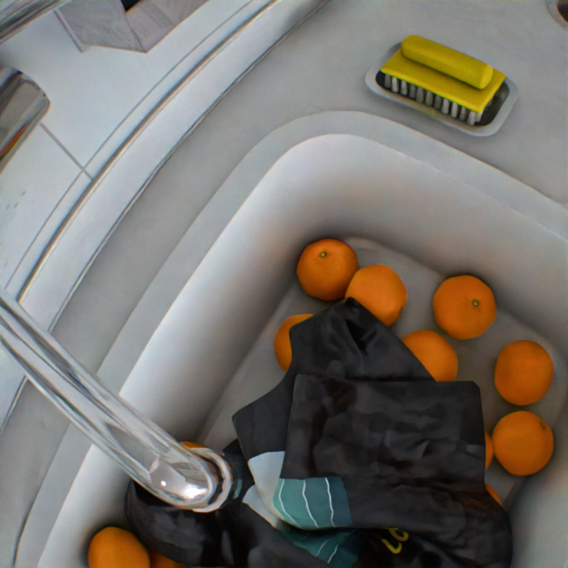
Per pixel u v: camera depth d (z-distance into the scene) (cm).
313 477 33.3
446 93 33.1
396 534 38.9
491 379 45.0
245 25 34.0
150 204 36.3
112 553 33.7
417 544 38.0
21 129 16.3
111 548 33.9
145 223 35.9
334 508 33.2
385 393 38.5
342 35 39.3
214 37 32.7
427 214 40.1
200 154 37.0
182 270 34.0
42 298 32.0
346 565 34.0
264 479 36.1
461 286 41.8
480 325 41.9
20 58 18.3
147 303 33.7
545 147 35.0
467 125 34.2
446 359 40.5
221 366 43.8
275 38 38.9
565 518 31.5
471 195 34.7
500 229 36.2
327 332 39.2
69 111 24.9
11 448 32.7
